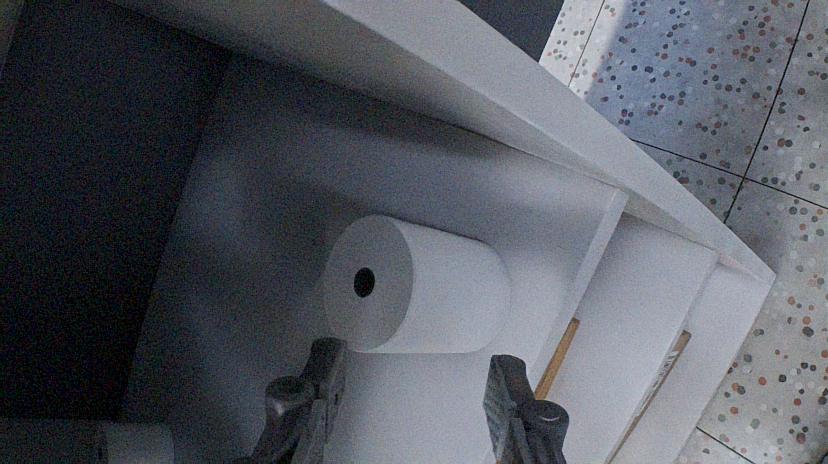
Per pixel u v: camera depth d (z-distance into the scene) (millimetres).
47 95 508
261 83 548
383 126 387
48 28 482
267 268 467
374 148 390
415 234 243
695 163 831
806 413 639
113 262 628
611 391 462
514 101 155
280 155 488
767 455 664
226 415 476
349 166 408
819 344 647
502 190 301
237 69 604
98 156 570
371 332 240
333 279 267
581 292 269
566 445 481
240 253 509
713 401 740
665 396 692
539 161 286
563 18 1074
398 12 117
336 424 363
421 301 230
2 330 558
